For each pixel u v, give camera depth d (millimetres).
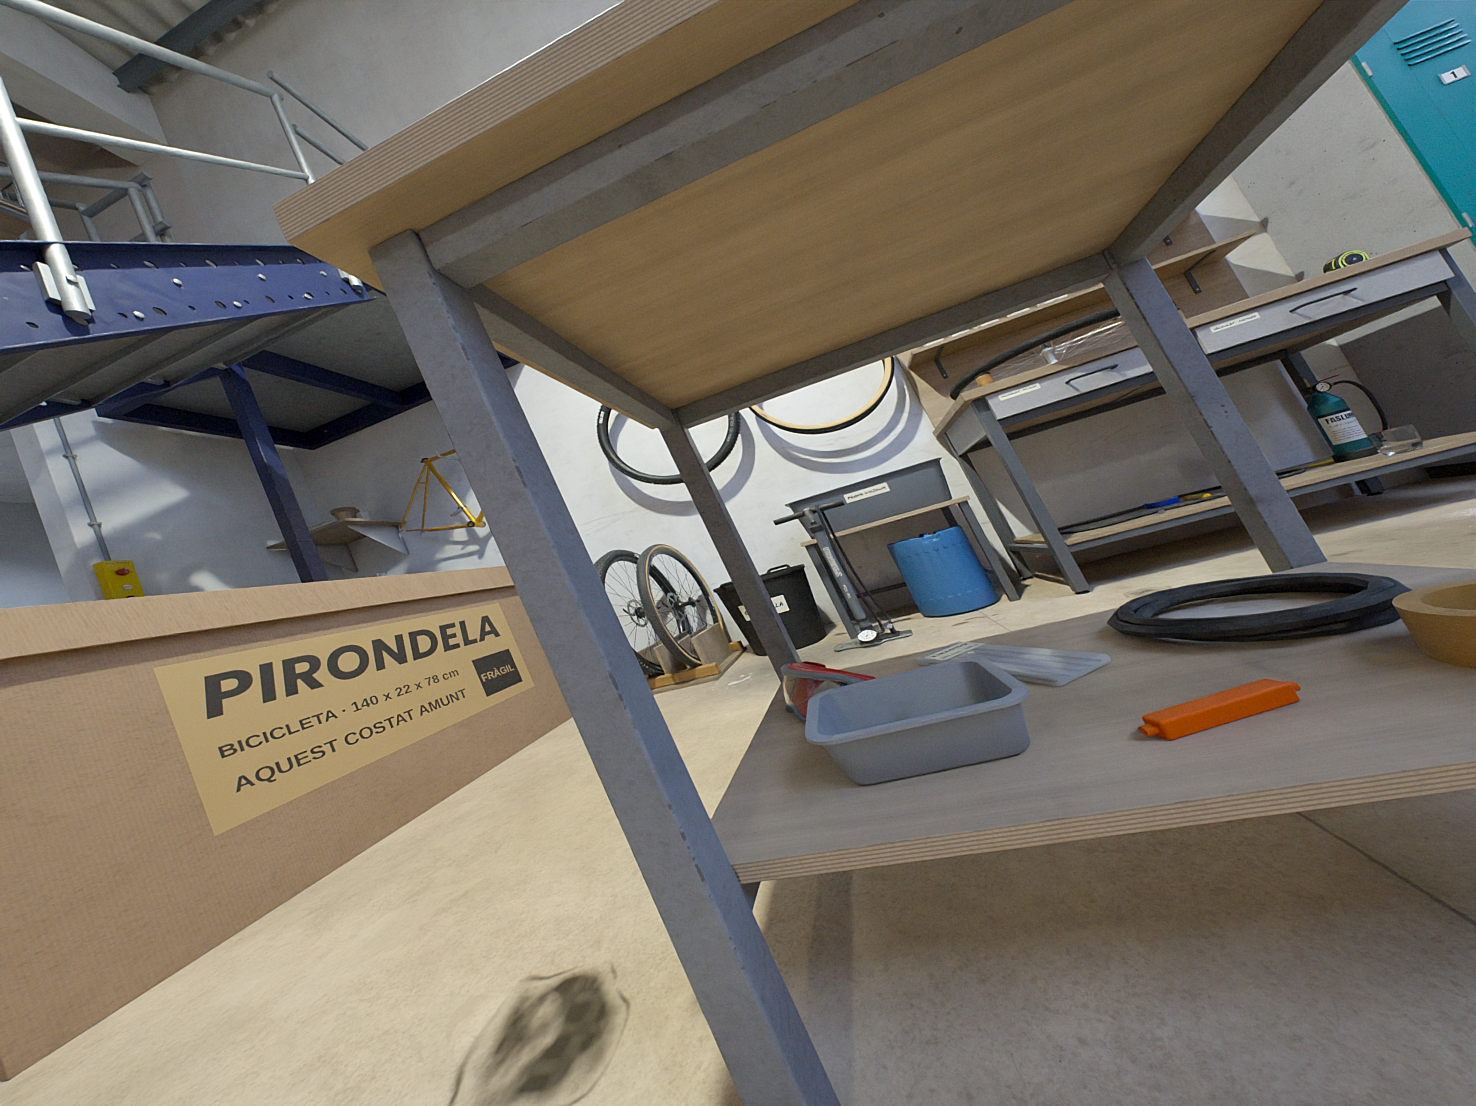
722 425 2427
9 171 1637
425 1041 493
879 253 537
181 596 985
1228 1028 318
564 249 402
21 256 957
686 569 2312
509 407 350
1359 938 349
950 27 273
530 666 1779
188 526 2381
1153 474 2022
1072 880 468
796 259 505
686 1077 384
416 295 340
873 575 2278
